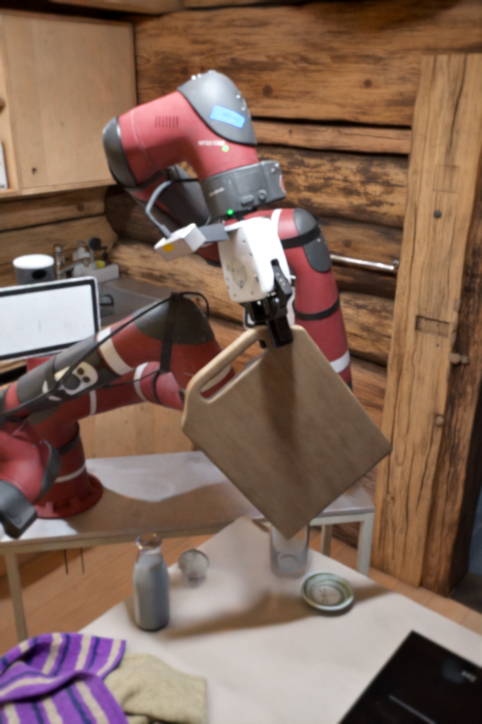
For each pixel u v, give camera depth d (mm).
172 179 973
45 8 2698
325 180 2333
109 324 2578
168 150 852
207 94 817
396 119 2086
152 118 840
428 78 1935
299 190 2416
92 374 1159
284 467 984
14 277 2894
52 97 2486
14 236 2842
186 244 795
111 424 2737
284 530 1028
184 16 2510
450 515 2346
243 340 885
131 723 914
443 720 958
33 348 1459
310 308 1250
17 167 2447
